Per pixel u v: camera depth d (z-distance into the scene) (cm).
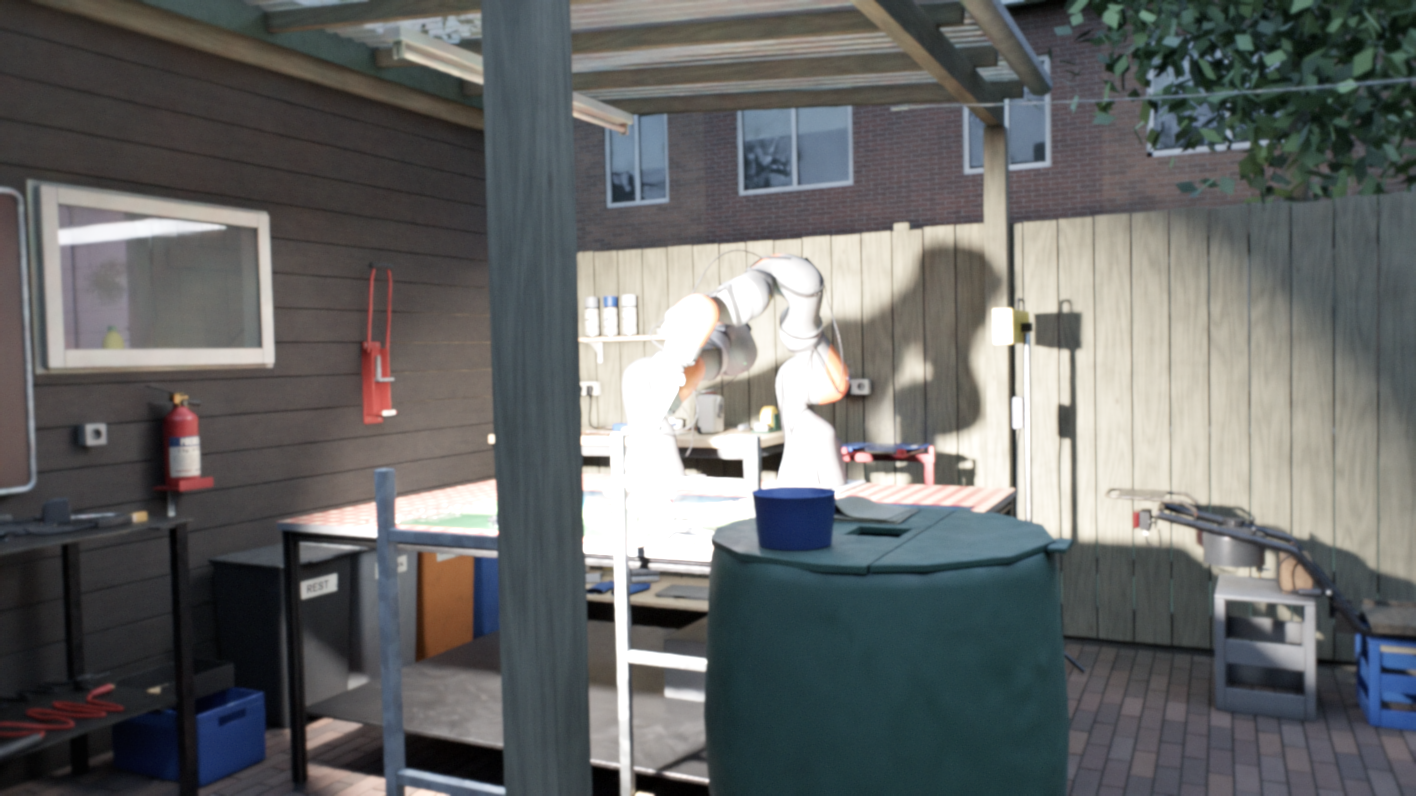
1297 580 355.7
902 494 335.3
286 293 411.3
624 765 250.1
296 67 410.6
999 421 445.3
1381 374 393.0
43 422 326.4
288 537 307.0
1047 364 445.1
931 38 335.3
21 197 316.7
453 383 500.2
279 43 399.2
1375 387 394.0
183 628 302.2
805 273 320.6
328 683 377.6
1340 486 400.3
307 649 368.9
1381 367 392.9
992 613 134.6
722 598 147.9
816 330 337.1
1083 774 309.2
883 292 474.8
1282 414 407.7
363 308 448.1
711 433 477.6
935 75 358.4
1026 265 447.1
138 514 300.7
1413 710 356.4
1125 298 430.6
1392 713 339.8
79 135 337.1
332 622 378.4
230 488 388.5
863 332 479.7
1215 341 416.9
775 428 479.4
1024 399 408.0
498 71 142.0
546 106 141.5
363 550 389.8
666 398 302.0
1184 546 424.9
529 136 140.3
